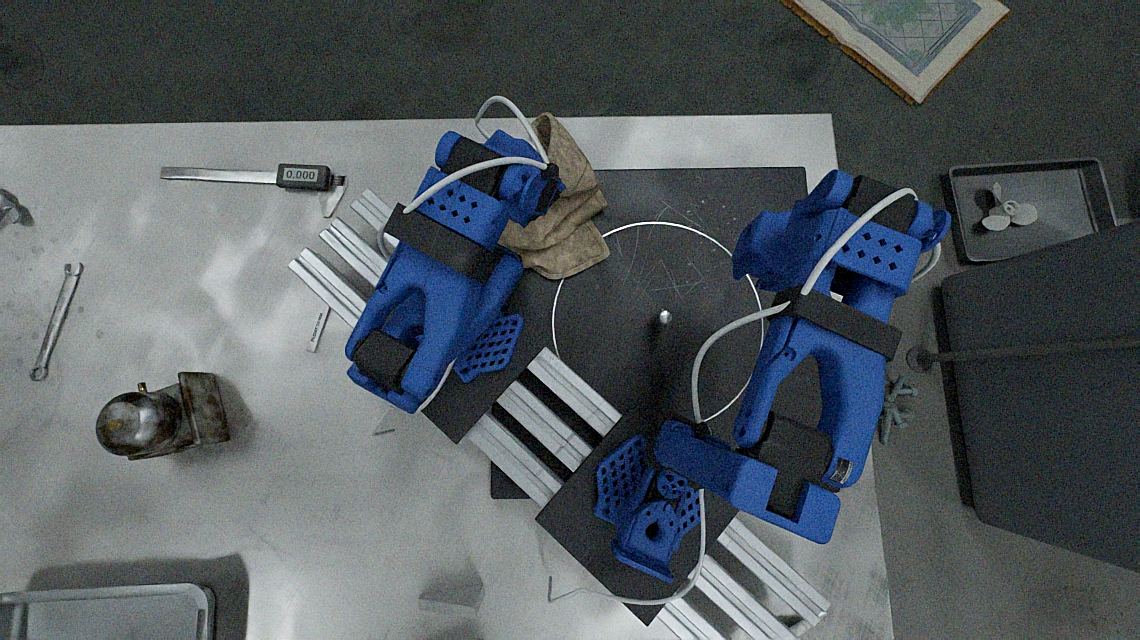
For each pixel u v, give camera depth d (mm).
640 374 502
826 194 238
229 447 518
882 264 224
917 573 1298
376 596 493
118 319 541
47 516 506
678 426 359
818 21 1561
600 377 501
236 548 501
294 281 549
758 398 225
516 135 579
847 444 219
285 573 497
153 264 552
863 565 499
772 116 584
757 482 210
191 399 484
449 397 462
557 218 497
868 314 229
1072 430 1019
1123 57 1560
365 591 494
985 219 1444
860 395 222
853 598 494
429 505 508
